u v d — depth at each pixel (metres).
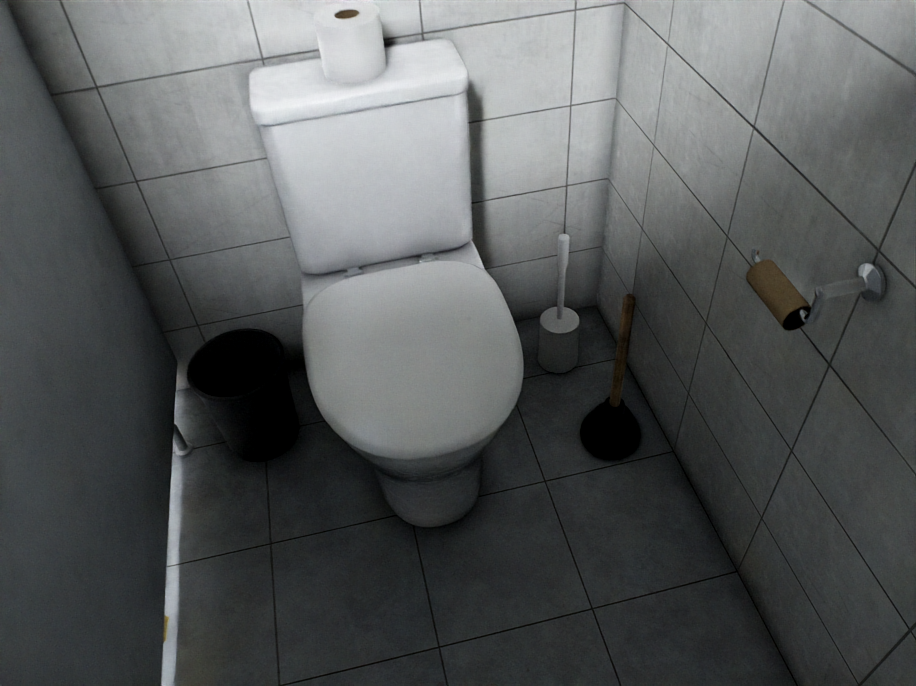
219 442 1.747
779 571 1.271
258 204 1.554
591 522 1.538
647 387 1.732
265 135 1.264
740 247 1.185
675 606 1.400
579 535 1.518
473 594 1.444
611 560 1.475
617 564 1.468
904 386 0.872
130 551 1.246
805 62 0.930
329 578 1.486
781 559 1.255
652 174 1.461
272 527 1.577
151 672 1.223
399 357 1.266
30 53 1.242
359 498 1.615
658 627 1.374
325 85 1.261
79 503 1.087
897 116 0.796
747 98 1.077
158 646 1.280
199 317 1.726
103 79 1.306
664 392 1.633
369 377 1.239
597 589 1.434
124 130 1.379
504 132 1.564
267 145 1.279
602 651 1.350
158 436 1.531
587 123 1.593
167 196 1.494
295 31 1.324
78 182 1.358
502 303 1.356
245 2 1.271
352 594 1.459
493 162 1.610
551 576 1.460
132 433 1.378
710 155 1.219
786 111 0.991
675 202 1.385
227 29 1.296
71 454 1.095
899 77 0.781
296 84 1.271
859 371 0.950
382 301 1.369
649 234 1.538
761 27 1.006
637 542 1.499
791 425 1.141
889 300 0.868
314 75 1.291
